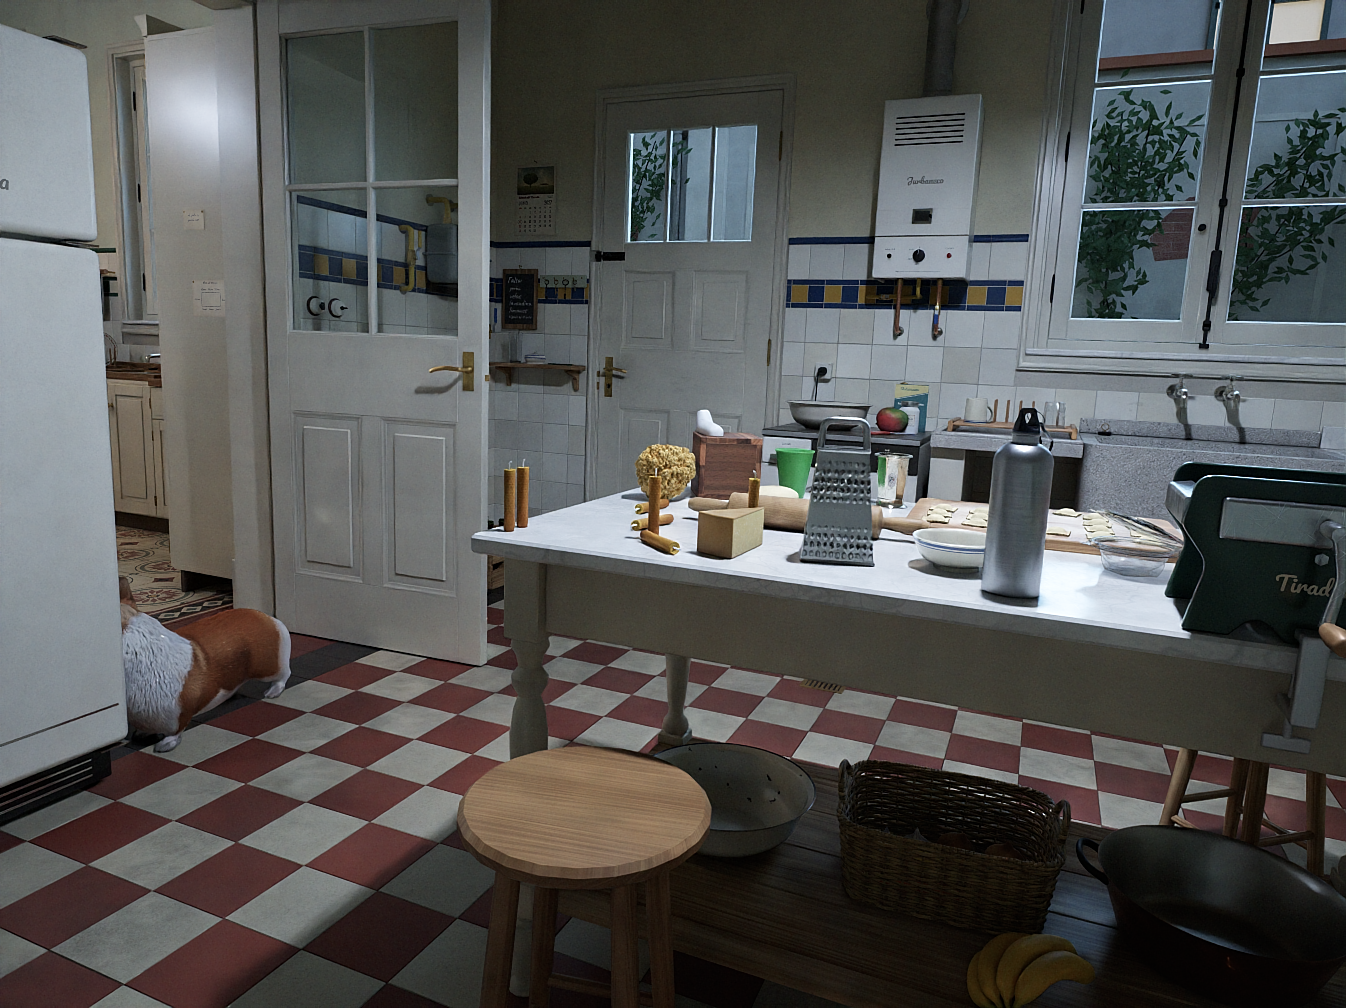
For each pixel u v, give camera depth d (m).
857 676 1.217
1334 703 1.000
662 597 1.321
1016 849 1.621
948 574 1.235
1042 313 3.584
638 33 4.009
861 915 1.455
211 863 1.860
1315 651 0.930
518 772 1.167
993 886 1.463
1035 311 3.498
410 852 1.932
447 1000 1.497
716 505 1.550
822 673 1.237
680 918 1.428
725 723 2.688
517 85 4.285
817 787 1.889
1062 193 3.499
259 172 3.161
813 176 3.784
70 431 1.933
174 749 2.368
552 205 4.280
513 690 2.880
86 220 1.919
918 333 3.691
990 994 1.237
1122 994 1.294
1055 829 1.479
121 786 2.162
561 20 4.149
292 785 2.202
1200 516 0.987
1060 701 1.116
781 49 3.767
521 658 1.421
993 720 2.796
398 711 2.676
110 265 5.571
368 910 1.727
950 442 3.092
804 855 1.626
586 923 1.715
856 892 1.486
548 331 4.386
